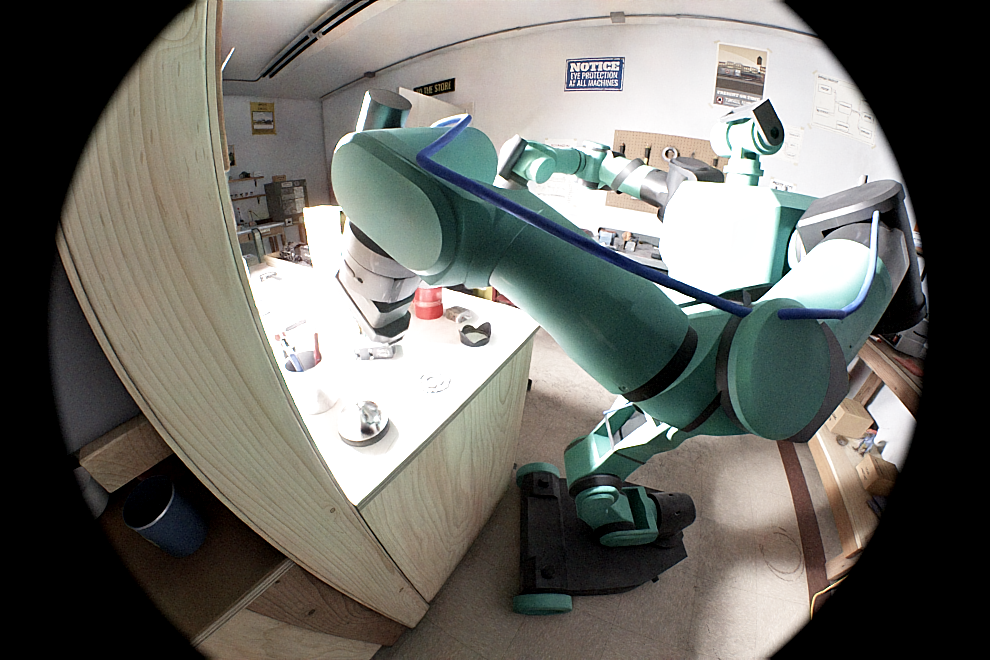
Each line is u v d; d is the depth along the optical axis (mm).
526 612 702
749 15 886
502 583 827
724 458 1268
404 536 461
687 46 1331
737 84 1280
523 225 144
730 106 1383
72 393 82
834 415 1016
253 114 2699
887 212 117
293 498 220
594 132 2007
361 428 376
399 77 2648
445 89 2463
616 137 1921
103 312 81
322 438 390
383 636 523
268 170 3204
